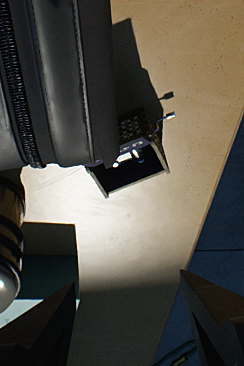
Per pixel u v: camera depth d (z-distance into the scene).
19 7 0.210
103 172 0.431
